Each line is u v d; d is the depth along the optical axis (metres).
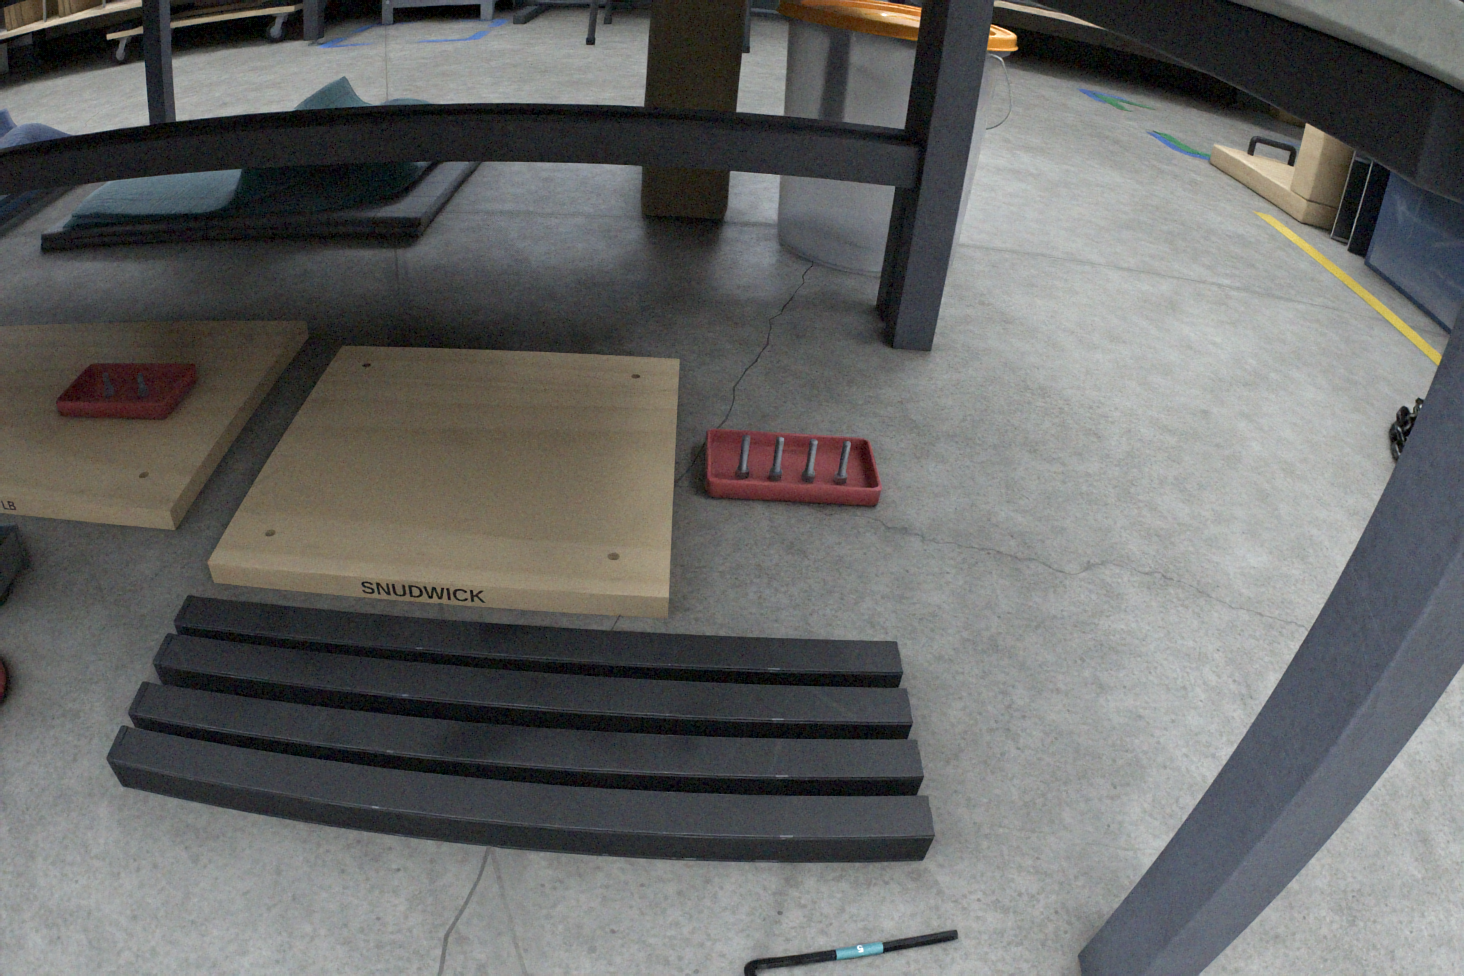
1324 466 0.799
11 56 2.830
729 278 0.998
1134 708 0.529
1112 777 0.485
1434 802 0.457
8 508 0.571
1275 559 0.666
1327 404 0.917
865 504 0.677
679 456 0.712
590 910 0.401
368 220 1.030
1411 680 0.219
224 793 0.405
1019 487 0.717
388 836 0.420
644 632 0.522
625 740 0.458
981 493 0.705
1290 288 1.244
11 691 0.443
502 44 2.264
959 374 0.863
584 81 1.848
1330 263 1.411
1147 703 0.533
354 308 0.883
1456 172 0.170
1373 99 0.185
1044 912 0.412
